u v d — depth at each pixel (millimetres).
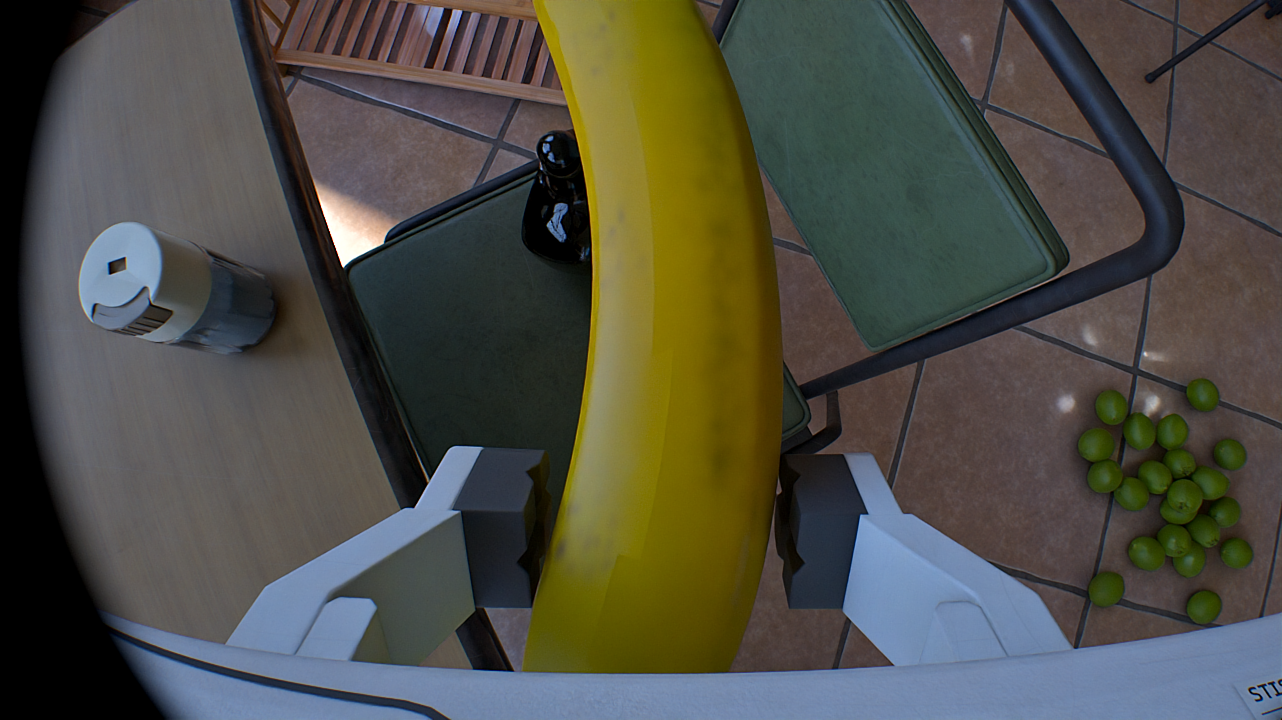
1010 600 68
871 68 405
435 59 1190
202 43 411
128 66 401
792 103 494
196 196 387
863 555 84
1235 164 1346
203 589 336
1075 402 1176
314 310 381
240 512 349
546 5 108
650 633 76
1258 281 1285
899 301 479
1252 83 1409
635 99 97
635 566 78
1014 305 389
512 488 84
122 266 273
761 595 1043
